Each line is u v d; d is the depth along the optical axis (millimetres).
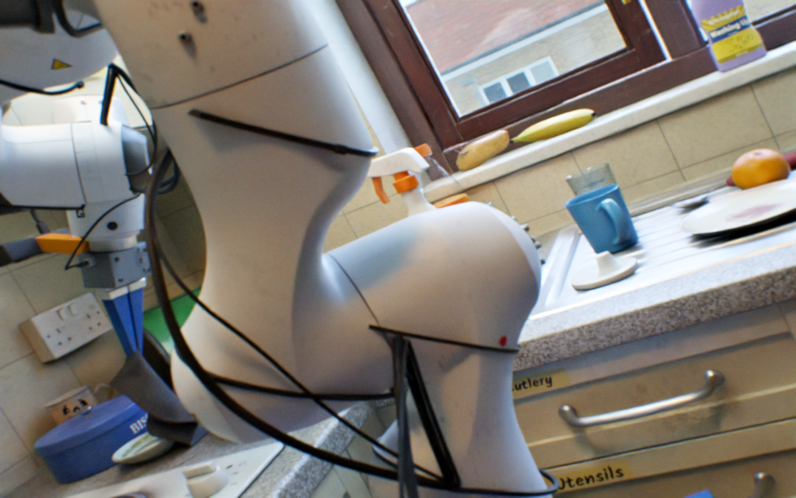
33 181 736
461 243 470
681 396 758
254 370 434
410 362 446
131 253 898
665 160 1284
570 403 845
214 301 442
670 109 1245
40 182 739
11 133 739
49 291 1302
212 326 441
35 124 1004
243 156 394
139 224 879
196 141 397
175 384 461
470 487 466
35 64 579
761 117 1219
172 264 1608
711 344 769
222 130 388
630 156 1299
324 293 439
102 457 991
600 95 1442
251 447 835
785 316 738
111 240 875
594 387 830
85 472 989
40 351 1225
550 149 1324
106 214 835
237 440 457
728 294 734
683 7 1370
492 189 1390
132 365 923
